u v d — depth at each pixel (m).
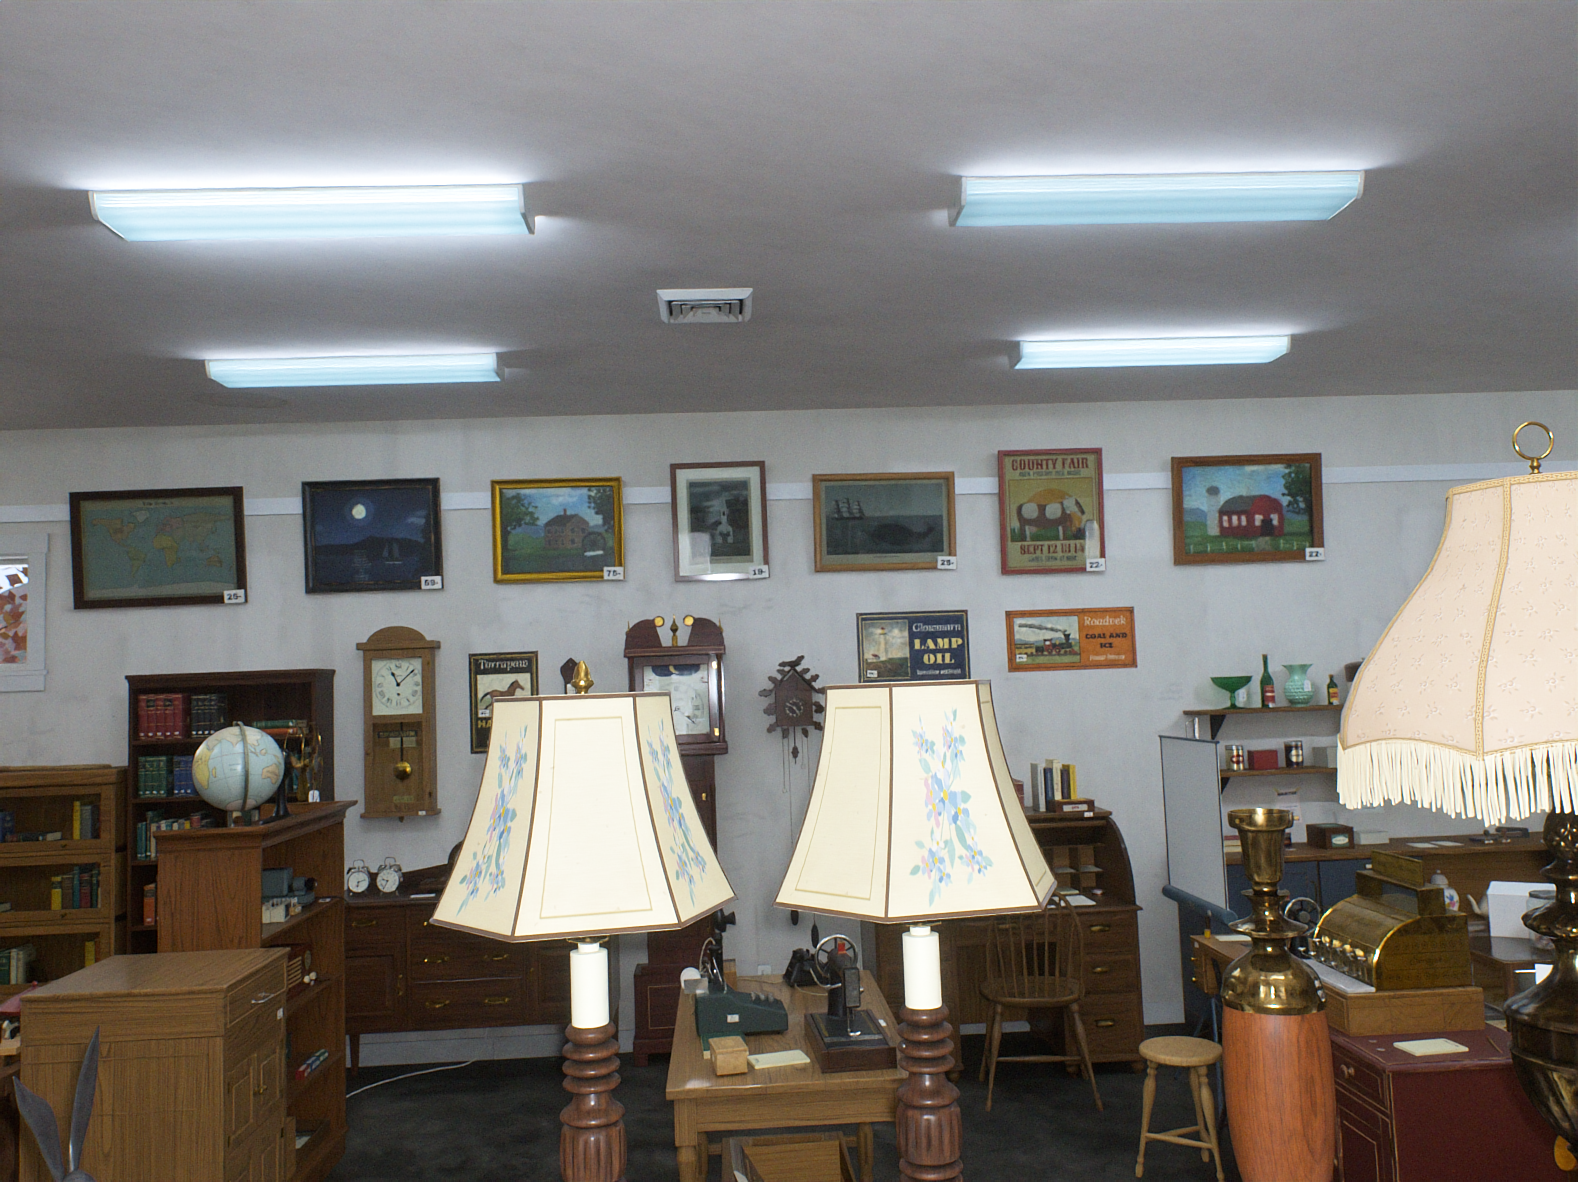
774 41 2.891
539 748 1.345
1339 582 6.822
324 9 2.687
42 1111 1.357
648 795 1.356
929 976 1.430
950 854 1.339
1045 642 6.708
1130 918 5.797
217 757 4.398
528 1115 5.500
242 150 3.351
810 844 1.414
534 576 6.572
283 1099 3.878
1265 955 1.431
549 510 6.588
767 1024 3.857
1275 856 1.437
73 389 5.751
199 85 2.994
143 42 2.792
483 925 1.316
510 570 6.578
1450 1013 3.707
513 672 6.550
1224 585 6.788
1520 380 6.692
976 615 6.704
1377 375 6.452
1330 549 6.835
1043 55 3.003
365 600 6.544
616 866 1.322
